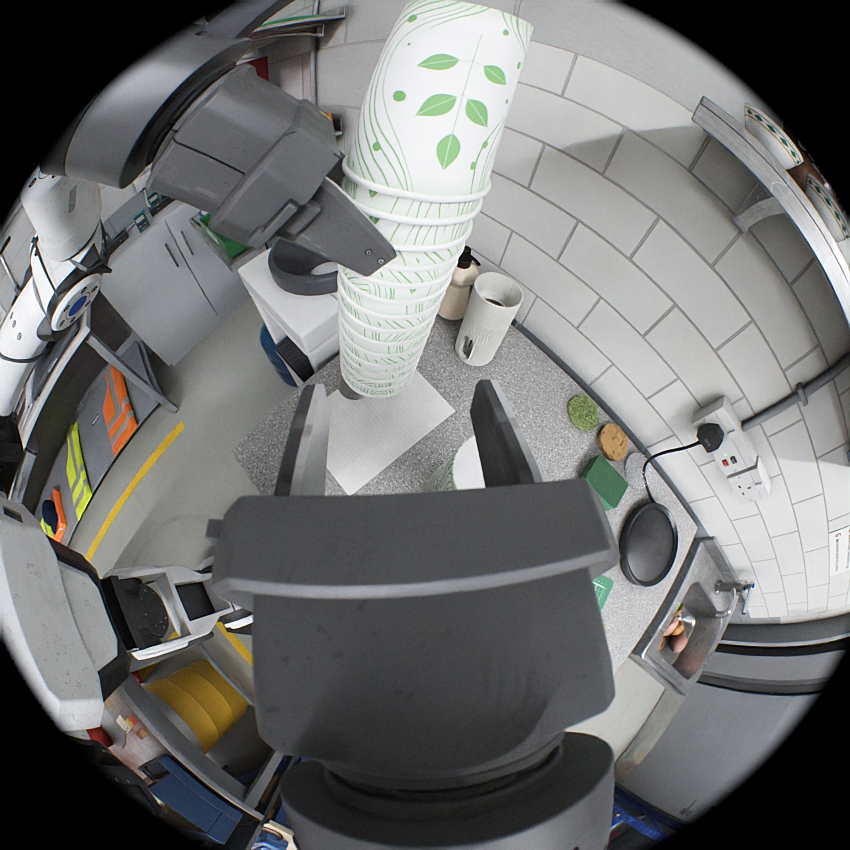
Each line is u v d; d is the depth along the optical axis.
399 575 0.060
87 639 0.111
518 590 0.061
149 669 0.844
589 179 0.298
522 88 0.217
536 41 0.113
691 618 0.599
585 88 0.161
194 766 0.236
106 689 0.091
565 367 0.643
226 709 0.734
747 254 0.178
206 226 0.548
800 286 0.116
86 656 0.087
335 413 0.546
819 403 0.155
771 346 0.219
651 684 1.110
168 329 1.230
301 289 0.536
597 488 0.517
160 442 1.326
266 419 0.529
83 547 0.986
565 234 0.409
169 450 1.322
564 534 0.068
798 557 0.247
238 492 1.314
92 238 0.100
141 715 0.259
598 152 0.248
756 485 0.323
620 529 0.528
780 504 0.296
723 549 0.506
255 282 0.558
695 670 0.439
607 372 0.555
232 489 1.314
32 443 0.472
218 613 0.490
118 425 1.118
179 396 1.424
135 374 0.982
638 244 0.323
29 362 0.091
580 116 0.212
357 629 0.054
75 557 0.177
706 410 0.387
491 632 0.055
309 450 0.097
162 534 1.174
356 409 0.552
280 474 0.087
